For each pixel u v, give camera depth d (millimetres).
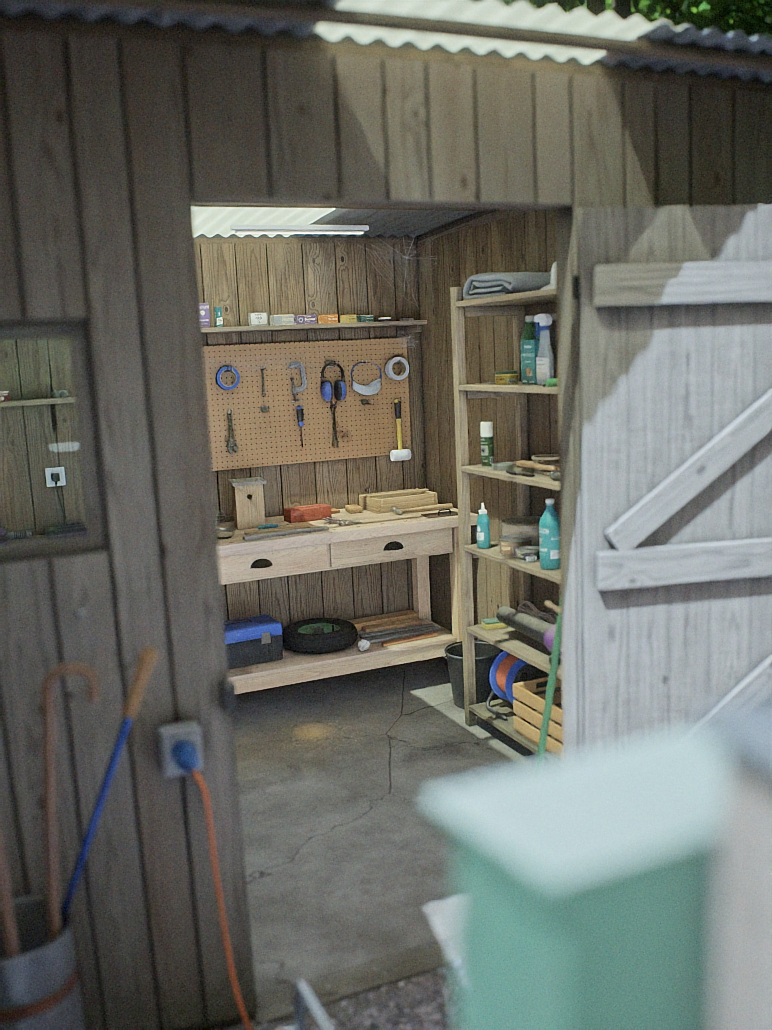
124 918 2216
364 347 4892
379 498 4998
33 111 1904
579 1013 536
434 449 5029
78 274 1983
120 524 2089
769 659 2667
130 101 1974
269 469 4806
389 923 2796
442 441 4936
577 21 2135
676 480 2529
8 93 1881
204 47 2018
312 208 4056
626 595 2584
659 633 2617
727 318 2500
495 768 3809
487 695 4425
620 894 535
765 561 2605
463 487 4065
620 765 686
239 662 4428
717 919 569
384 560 4538
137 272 2048
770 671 2664
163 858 2234
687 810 592
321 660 4484
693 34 2235
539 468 3646
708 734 540
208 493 2158
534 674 4042
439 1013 2403
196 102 2028
